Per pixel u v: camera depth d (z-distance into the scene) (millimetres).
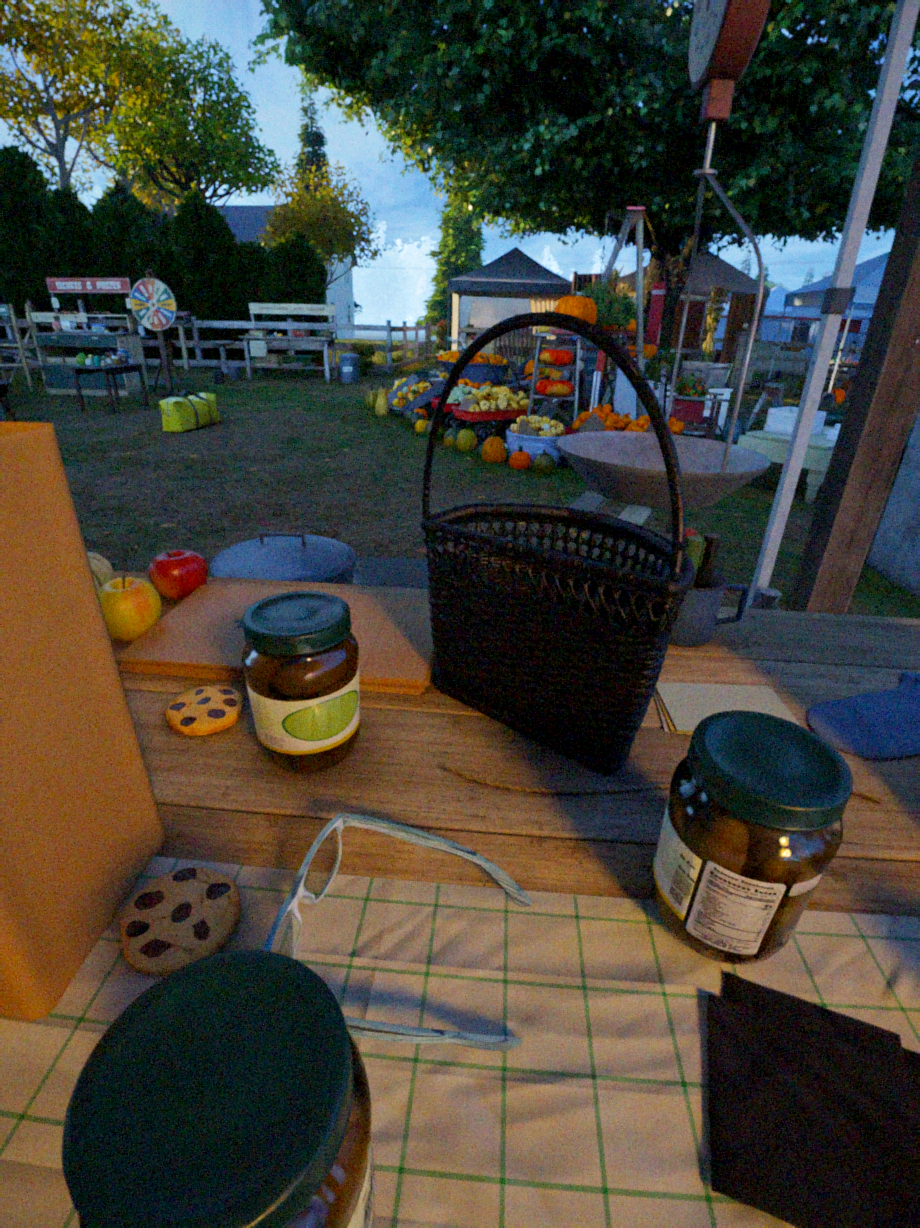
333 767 507
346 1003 329
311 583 859
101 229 13717
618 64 6445
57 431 6066
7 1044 299
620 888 405
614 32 5739
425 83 6986
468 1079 296
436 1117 281
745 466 1206
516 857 427
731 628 771
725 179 7372
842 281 1401
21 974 294
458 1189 256
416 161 11682
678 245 9782
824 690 641
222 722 545
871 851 439
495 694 566
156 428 6342
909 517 2866
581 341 6459
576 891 402
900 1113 280
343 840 436
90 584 331
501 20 5344
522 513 588
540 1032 318
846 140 6090
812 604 1272
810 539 1279
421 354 20487
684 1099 290
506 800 479
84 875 340
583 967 352
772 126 5908
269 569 1501
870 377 1088
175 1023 189
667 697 610
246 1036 187
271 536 1744
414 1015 324
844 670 682
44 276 13707
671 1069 302
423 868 416
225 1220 145
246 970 207
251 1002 197
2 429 302
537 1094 291
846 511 1176
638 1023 323
